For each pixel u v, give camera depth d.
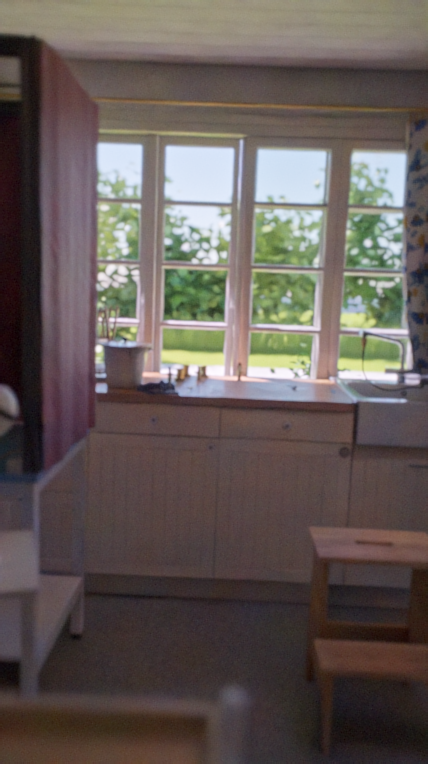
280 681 2.144
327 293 3.042
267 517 2.573
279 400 2.492
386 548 1.963
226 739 0.728
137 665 2.201
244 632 2.436
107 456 2.552
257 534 2.584
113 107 2.983
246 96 2.963
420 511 2.553
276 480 2.550
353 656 1.843
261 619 2.536
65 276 1.807
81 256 1.994
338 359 3.091
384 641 2.126
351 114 2.964
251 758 1.794
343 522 2.569
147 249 3.062
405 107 2.870
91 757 0.686
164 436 2.535
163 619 2.507
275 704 2.026
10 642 1.884
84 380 2.082
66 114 1.749
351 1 2.264
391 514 2.558
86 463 2.558
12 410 1.408
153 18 2.467
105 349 2.576
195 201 3.080
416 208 2.920
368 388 2.951
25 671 1.780
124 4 2.357
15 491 1.708
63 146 1.736
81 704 0.722
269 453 2.536
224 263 3.126
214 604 2.639
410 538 2.052
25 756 0.685
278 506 2.565
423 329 2.967
